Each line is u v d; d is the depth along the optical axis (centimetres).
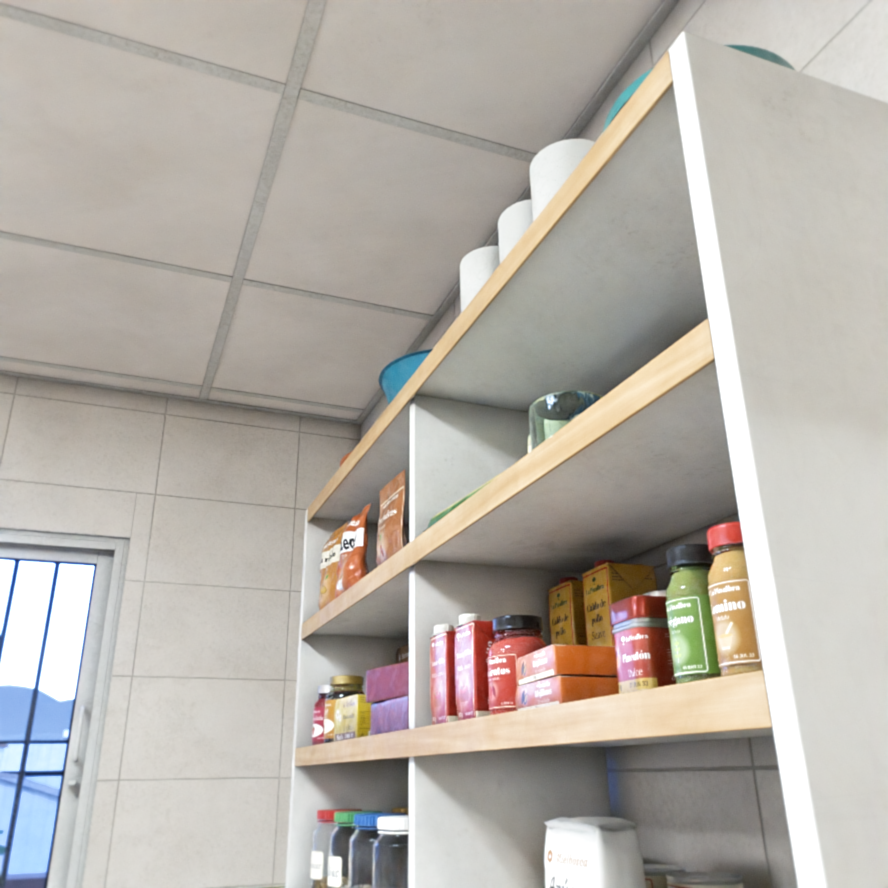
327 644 170.4
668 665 64.2
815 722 46.5
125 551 227.6
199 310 201.4
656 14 124.3
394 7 123.2
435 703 102.6
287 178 157.7
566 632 109.7
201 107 141.0
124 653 217.2
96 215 167.5
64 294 194.3
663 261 91.3
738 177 61.5
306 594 172.5
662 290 96.8
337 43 129.0
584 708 66.3
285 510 247.0
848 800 45.4
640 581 102.1
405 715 111.9
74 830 204.1
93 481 229.8
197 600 228.6
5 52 130.3
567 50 130.8
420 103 140.5
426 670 107.7
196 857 206.8
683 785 99.4
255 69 133.5
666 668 64.0
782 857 84.2
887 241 65.5
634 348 109.8
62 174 156.2
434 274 188.2
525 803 106.3
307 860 154.8
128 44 128.7
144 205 164.7
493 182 159.4
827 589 50.3
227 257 181.3
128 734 210.9
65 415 233.4
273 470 250.1
